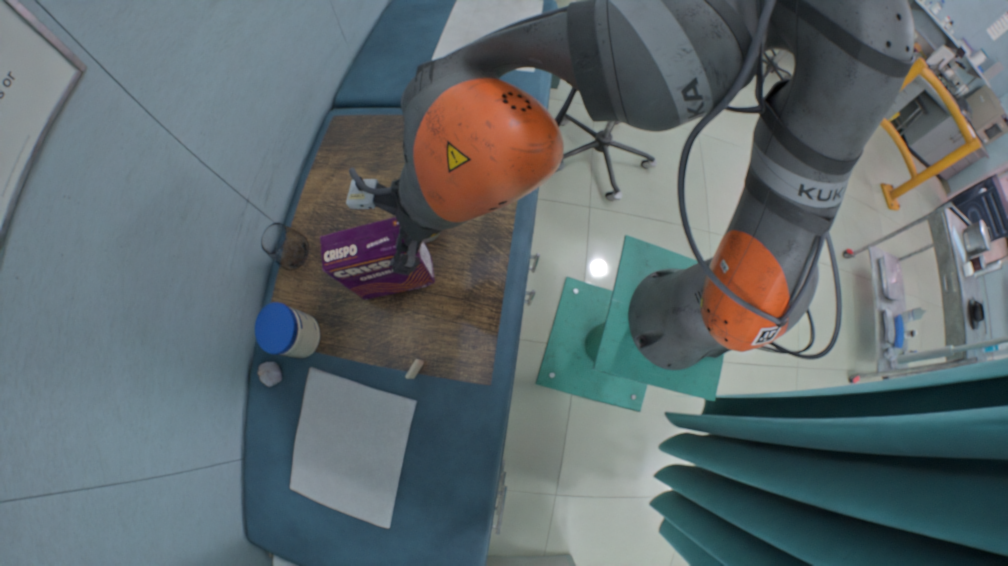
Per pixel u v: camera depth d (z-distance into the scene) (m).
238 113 0.561
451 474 0.691
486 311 0.767
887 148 1.888
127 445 0.333
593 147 1.538
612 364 0.809
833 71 0.167
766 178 0.328
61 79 0.135
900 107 1.524
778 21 0.197
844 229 1.635
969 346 0.187
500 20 0.979
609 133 1.510
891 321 1.230
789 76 1.847
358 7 0.871
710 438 0.913
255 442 0.685
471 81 0.293
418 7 1.002
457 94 0.281
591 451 1.363
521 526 1.287
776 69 1.772
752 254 0.382
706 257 1.555
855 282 1.555
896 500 0.220
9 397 0.114
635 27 0.208
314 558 0.624
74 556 0.141
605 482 1.333
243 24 0.460
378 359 0.740
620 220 1.583
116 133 0.271
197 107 0.437
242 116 0.577
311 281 0.774
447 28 0.967
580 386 1.410
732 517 0.589
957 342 0.661
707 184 1.645
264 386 0.717
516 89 0.301
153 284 0.423
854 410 0.455
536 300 1.496
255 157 0.665
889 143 1.912
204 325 0.579
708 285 0.467
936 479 0.182
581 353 1.439
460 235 0.803
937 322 1.508
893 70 0.121
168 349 0.469
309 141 0.879
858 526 0.307
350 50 0.934
